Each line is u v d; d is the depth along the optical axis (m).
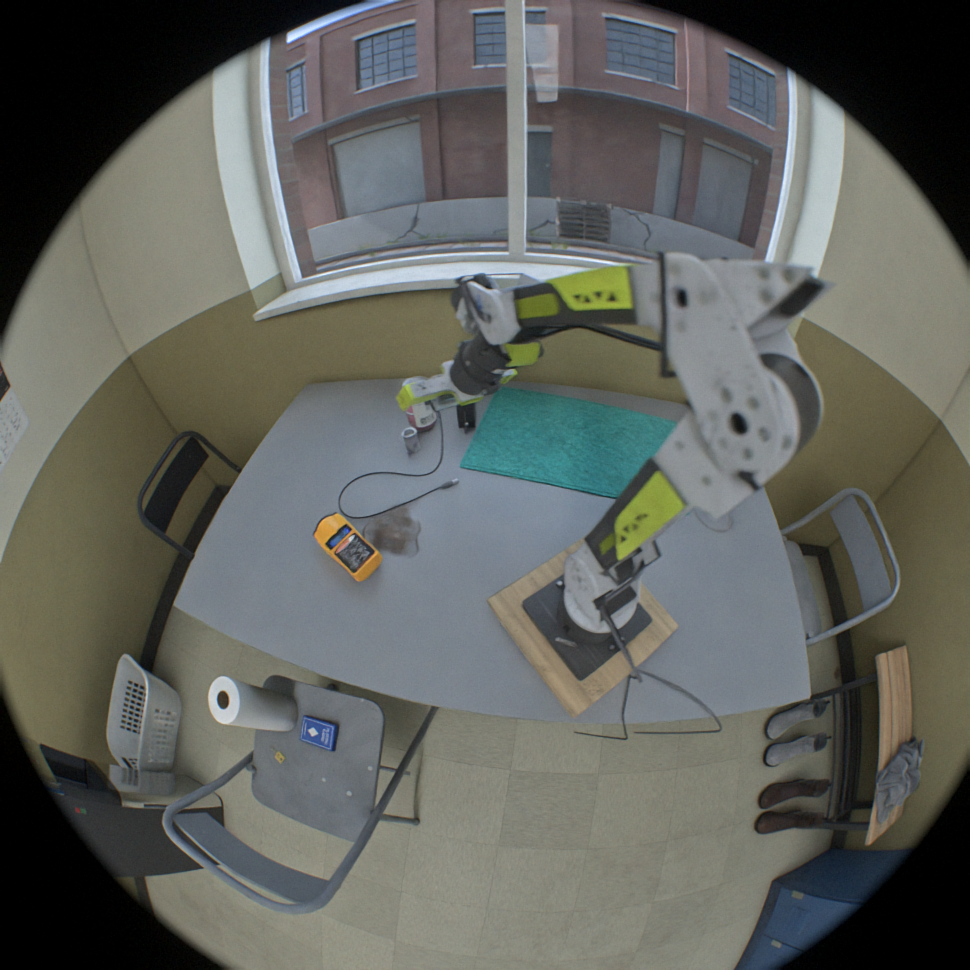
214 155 0.211
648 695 0.404
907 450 0.594
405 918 0.496
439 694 0.416
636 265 0.131
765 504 0.595
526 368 0.816
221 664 1.037
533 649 0.439
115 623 0.748
